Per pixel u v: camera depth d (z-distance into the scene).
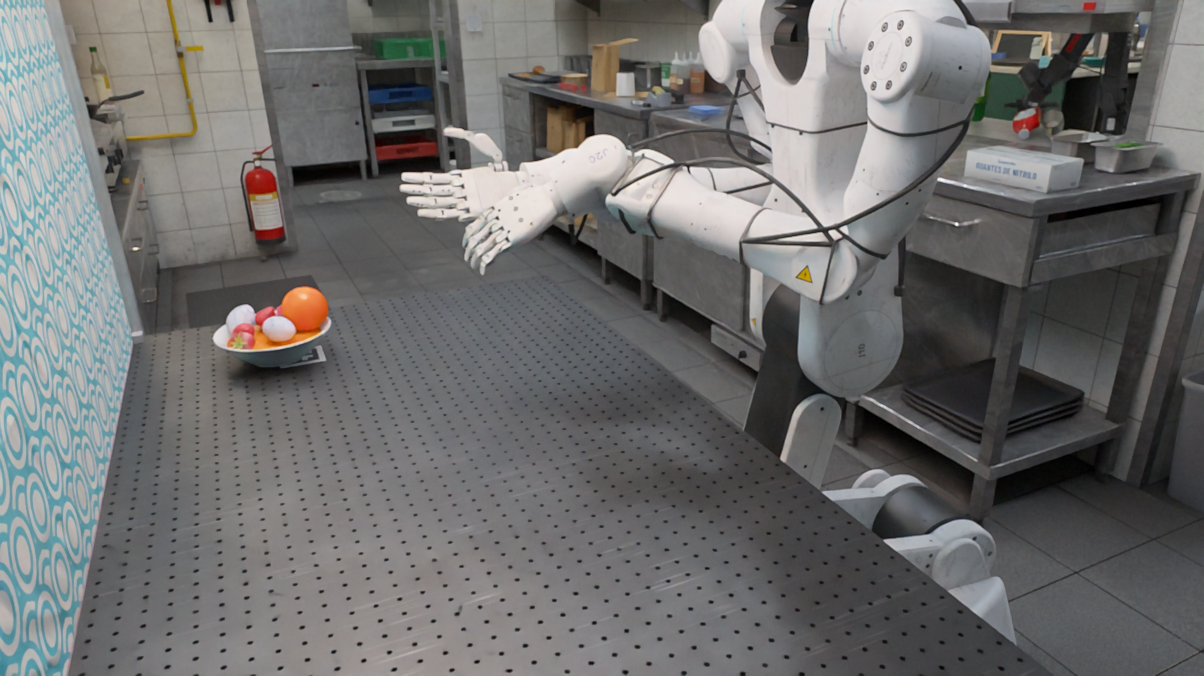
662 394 1.355
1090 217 2.001
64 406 0.993
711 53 1.311
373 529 1.023
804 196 1.148
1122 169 2.075
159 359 1.521
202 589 0.924
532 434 1.238
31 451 0.832
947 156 0.928
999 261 1.971
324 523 1.037
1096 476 2.431
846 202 1.000
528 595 0.906
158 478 1.141
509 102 4.870
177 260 4.537
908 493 1.554
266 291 4.115
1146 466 2.363
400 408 1.324
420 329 1.638
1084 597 1.973
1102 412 2.403
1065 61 2.565
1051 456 2.235
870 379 1.233
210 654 0.832
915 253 2.441
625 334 3.542
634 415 1.289
